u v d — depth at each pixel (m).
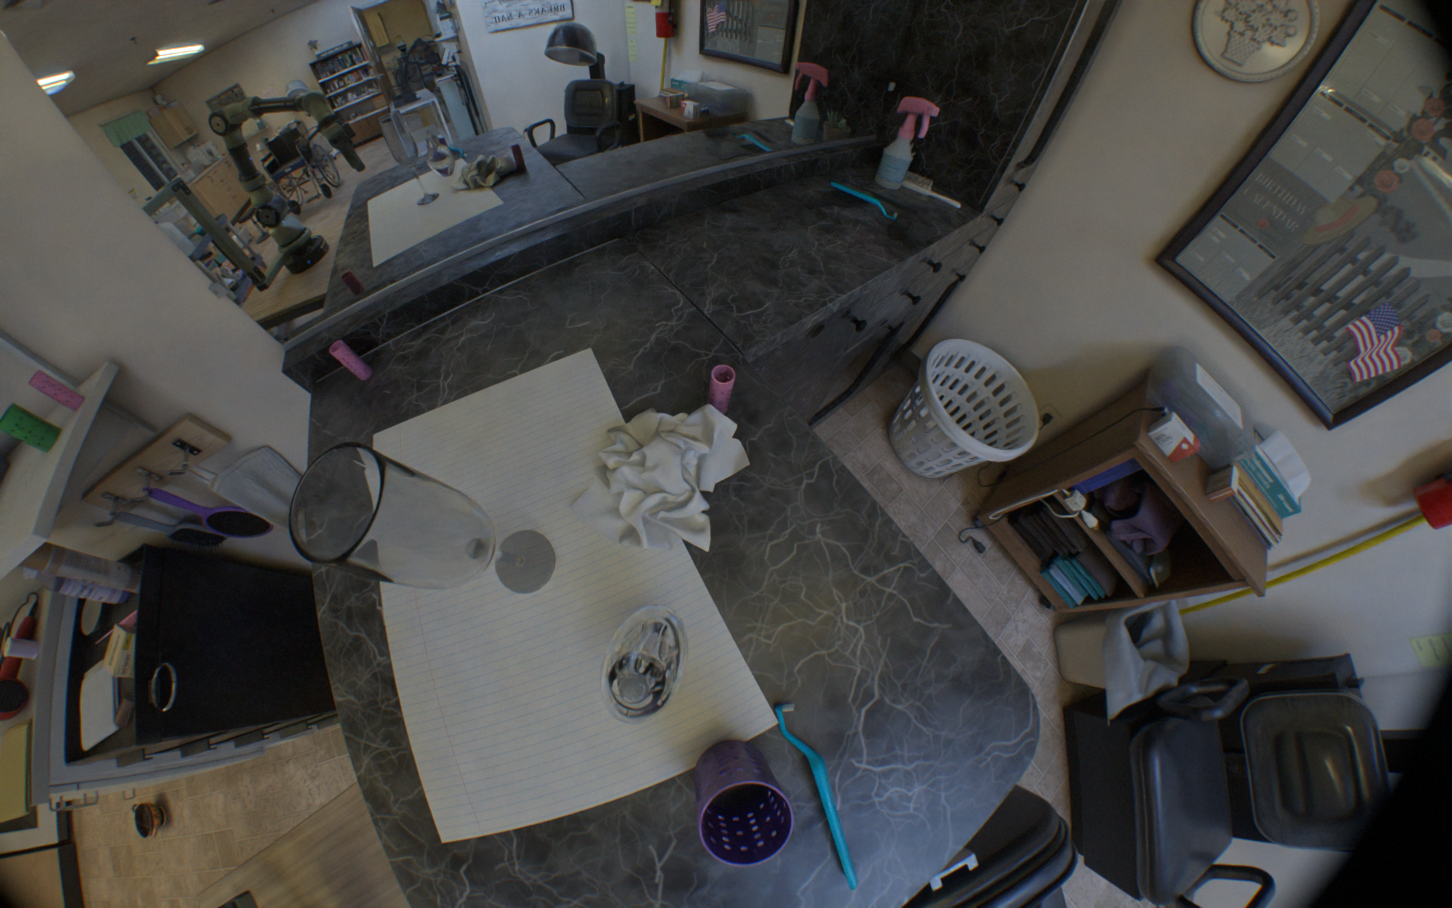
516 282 0.509
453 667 0.225
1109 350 0.689
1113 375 0.695
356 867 0.160
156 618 0.275
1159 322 0.533
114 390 0.234
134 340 0.234
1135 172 0.466
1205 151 0.301
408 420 0.372
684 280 0.492
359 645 0.226
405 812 0.145
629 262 0.522
